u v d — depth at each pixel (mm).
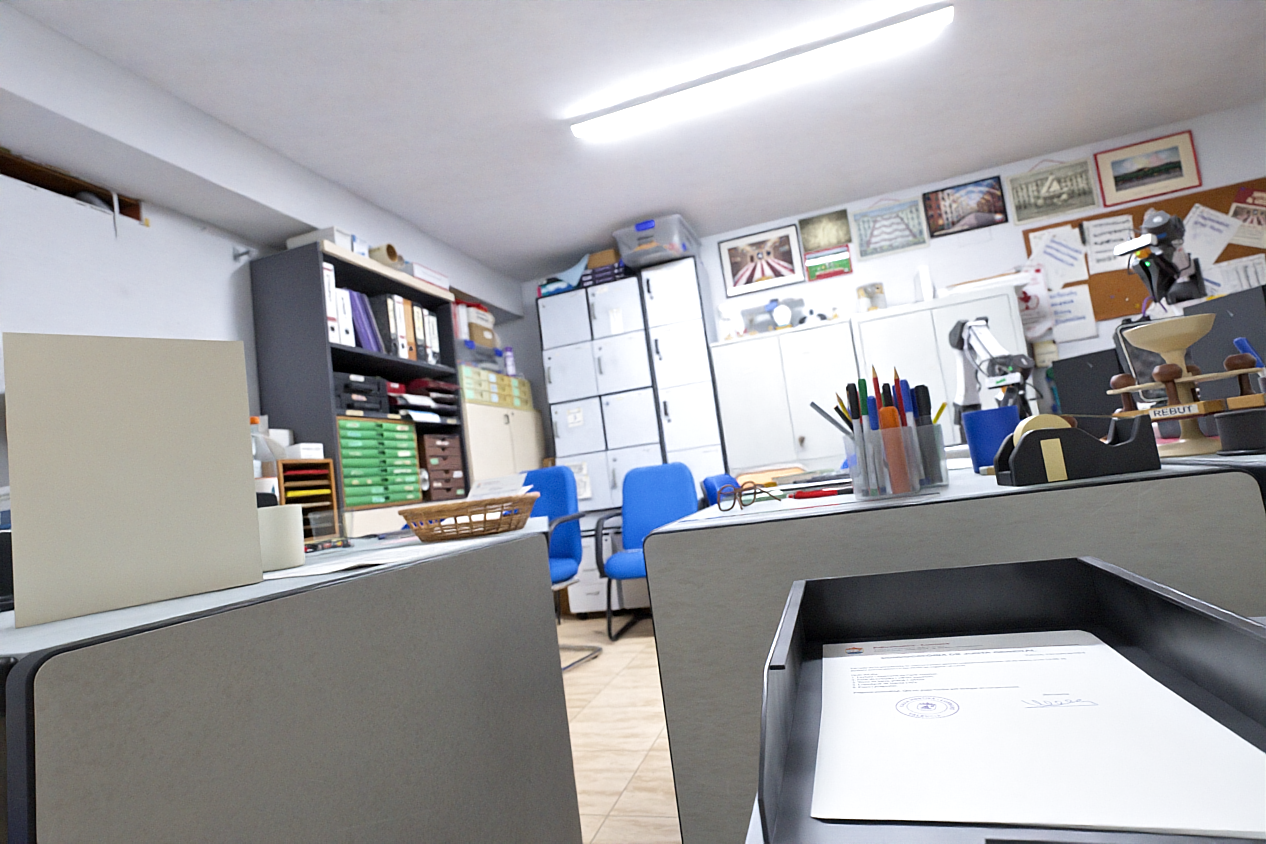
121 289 2261
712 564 728
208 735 518
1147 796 290
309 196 2782
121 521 682
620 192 3464
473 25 2101
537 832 911
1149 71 2961
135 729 472
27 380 652
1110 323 3562
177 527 713
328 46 2108
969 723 384
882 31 2379
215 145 2364
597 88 2525
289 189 2677
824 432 3595
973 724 382
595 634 3494
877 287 3707
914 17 2350
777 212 4031
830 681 489
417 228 3538
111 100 2028
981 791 310
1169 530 599
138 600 681
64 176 2158
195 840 497
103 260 2220
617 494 3953
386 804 672
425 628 769
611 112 2702
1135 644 482
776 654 389
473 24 2096
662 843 1400
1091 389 1664
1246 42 2846
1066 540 624
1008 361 1870
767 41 2378
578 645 3182
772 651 397
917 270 3648
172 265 2456
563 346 4123
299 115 2441
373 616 697
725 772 710
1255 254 3372
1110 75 2946
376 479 2805
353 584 679
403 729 710
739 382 3756
